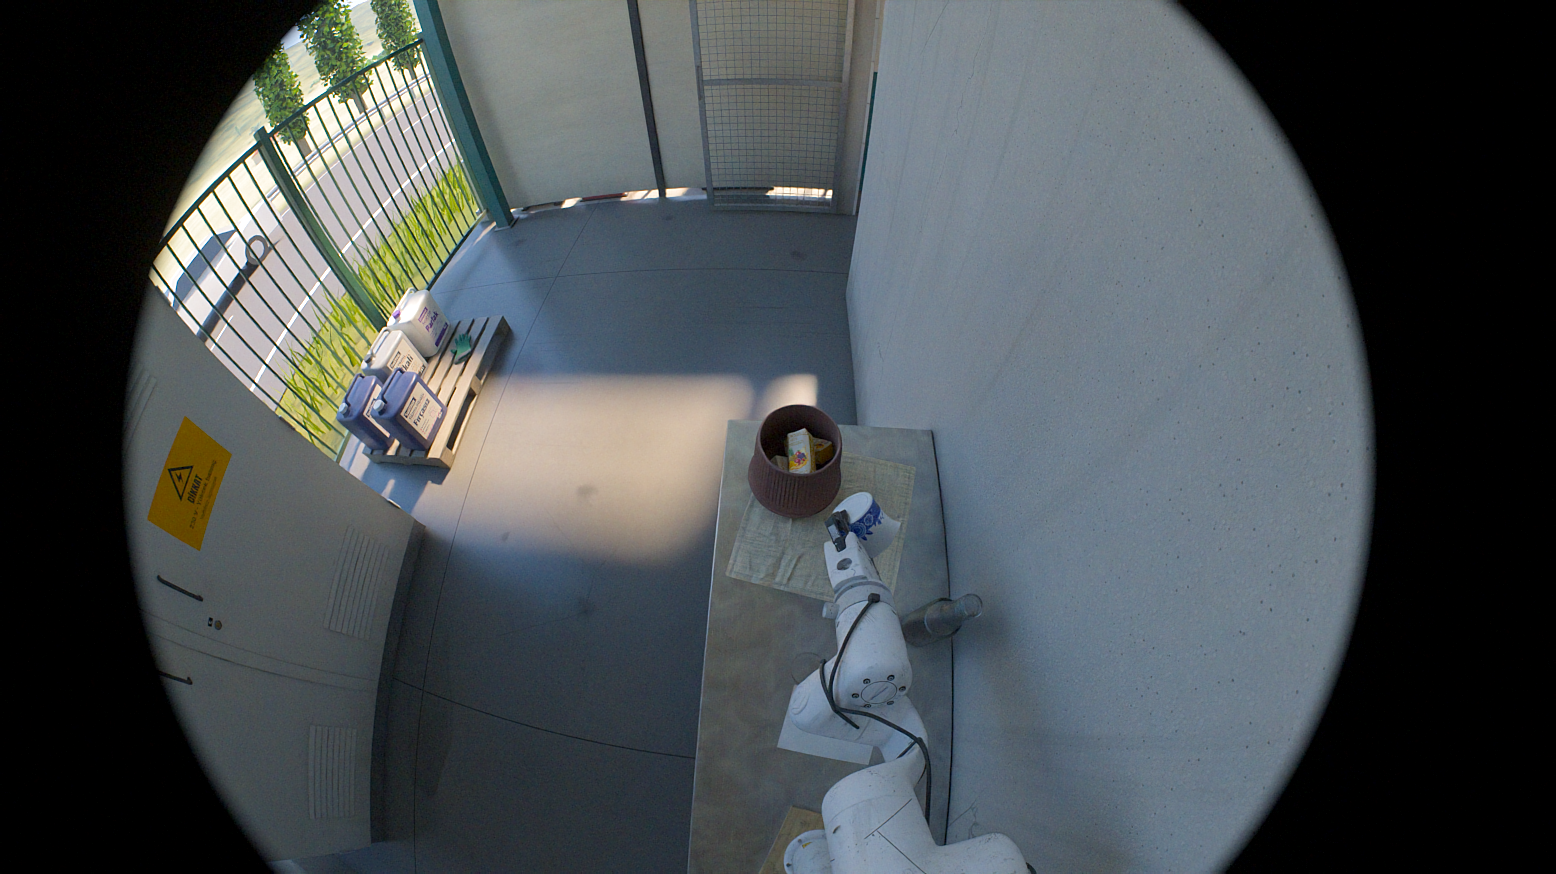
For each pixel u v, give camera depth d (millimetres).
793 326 2388
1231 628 194
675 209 3037
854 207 2887
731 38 1814
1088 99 317
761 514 945
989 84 550
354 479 1375
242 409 790
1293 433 148
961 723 690
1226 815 119
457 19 1559
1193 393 264
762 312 2446
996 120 564
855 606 478
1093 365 425
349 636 1268
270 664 819
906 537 909
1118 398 381
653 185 3068
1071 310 462
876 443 1018
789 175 2675
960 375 863
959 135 733
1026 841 381
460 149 2528
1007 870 182
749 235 2822
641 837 1262
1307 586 122
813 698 431
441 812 1227
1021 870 180
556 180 2973
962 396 853
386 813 1169
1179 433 285
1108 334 391
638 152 2798
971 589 754
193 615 525
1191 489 267
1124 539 362
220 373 676
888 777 302
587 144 2706
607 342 2382
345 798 964
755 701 766
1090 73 291
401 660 1554
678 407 2153
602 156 2812
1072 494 470
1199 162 191
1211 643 213
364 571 1405
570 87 2261
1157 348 310
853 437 1028
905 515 932
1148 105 225
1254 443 191
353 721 1173
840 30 1888
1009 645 582
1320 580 110
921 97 916
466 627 1650
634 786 1365
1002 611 624
